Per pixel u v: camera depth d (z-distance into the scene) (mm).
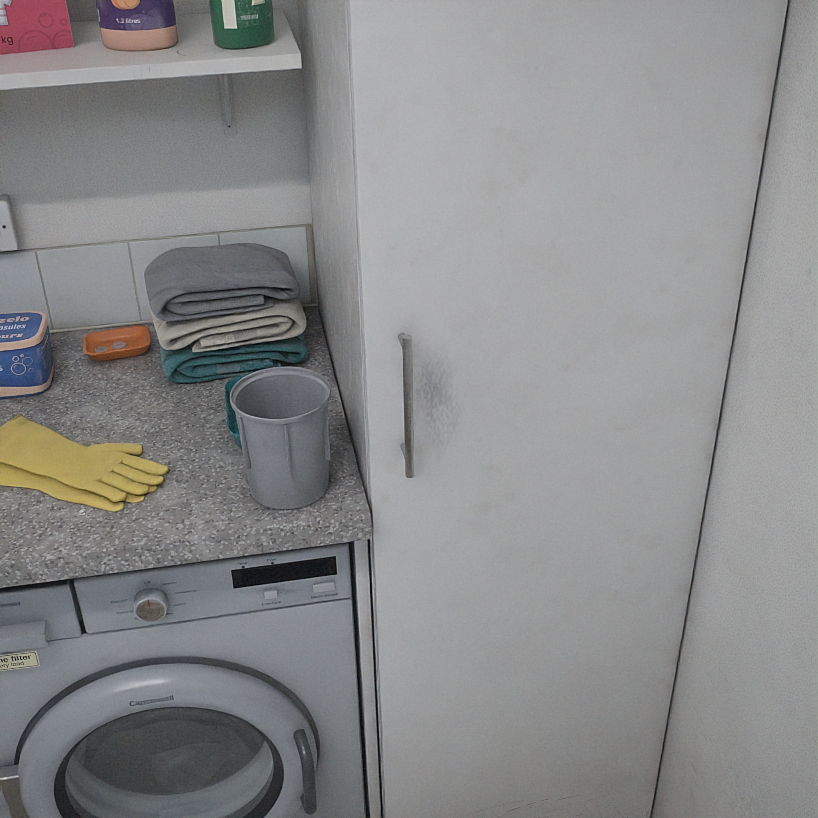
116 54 1406
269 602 1494
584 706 1702
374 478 1381
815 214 1151
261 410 1431
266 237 1809
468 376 1324
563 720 1710
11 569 1326
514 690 1650
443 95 1128
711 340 1365
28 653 1467
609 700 1705
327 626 1545
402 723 1642
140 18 1389
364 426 1363
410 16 1078
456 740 1687
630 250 1272
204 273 1632
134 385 1673
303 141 1741
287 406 1441
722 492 1465
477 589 1520
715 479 1483
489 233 1225
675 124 1196
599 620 1602
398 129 1139
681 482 1485
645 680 1696
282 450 1341
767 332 1287
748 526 1398
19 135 1650
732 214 1271
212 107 1684
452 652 1579
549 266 1263
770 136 1226
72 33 1513
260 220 1799
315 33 1407
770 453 1315
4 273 1756
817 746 1279
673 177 1231
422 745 1678
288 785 1648
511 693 1652
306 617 1528
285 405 1440
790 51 1161
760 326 1303
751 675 1438
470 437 1375
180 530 1367
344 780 1734
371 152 1147
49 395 1652
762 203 1263
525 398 1358
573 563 1528
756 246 1290
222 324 1635
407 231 1204
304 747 1571
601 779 1813
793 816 1361
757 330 1312
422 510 1424
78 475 1443
